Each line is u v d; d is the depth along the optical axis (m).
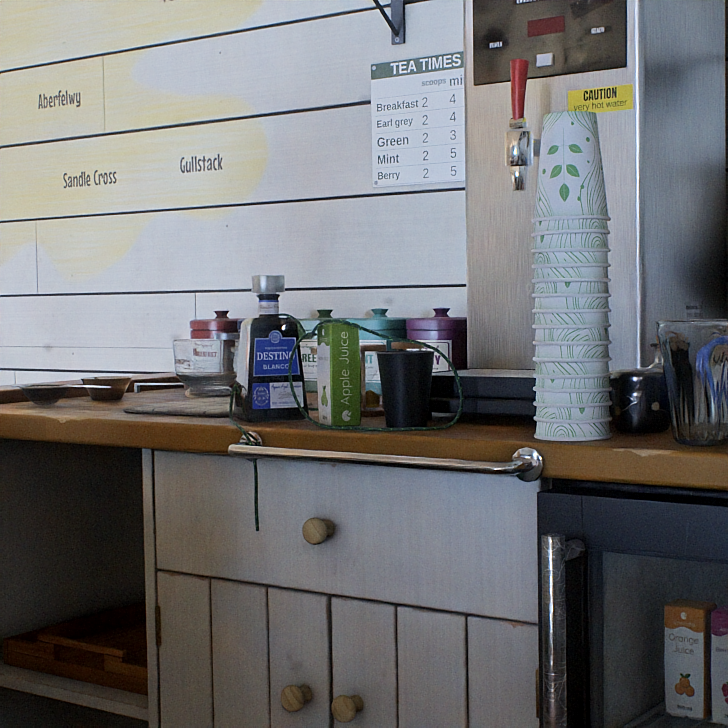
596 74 1.619
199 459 1.644
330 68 2.218
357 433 1.475
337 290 2.232
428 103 2.107
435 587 1.451
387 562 1.487
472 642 1.427
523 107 1.594
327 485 1.530
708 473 1.238
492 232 1.714
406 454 1.434
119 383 2.022
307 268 2.267
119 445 1.691
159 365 2.480
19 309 2.700
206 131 2.383
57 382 2.177
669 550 1.264
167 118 2.436
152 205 2.470
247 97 2.325
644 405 1.397
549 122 1.360
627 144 1.600
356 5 2.180
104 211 2.544
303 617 1.561
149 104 2.462
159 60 2.442
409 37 2.124
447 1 2.080
